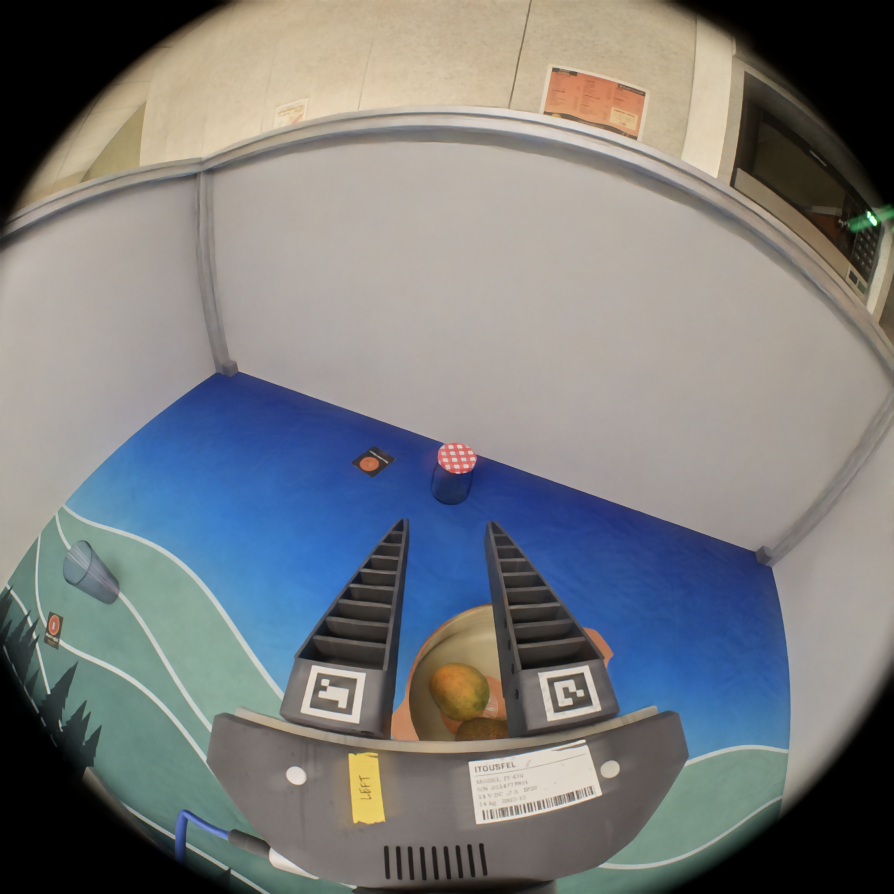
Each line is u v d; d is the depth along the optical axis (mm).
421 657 317
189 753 178
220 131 652
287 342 701
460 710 273
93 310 341
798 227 253
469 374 602
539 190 362
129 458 512
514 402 605
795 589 417
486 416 646
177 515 456
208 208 494
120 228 311
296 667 80
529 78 429
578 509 635
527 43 339
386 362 647
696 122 306
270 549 464
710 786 175
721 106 185
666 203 300
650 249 355
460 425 682
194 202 463
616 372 497
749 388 400
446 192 404
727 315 355
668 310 399
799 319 283
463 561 515
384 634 104
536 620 117
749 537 567
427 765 54
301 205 472
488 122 285
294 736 56
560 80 407
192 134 649
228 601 378
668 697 334
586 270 416
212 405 701
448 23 321
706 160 311
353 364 677
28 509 238
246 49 344
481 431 673
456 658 383
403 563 141
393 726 227
